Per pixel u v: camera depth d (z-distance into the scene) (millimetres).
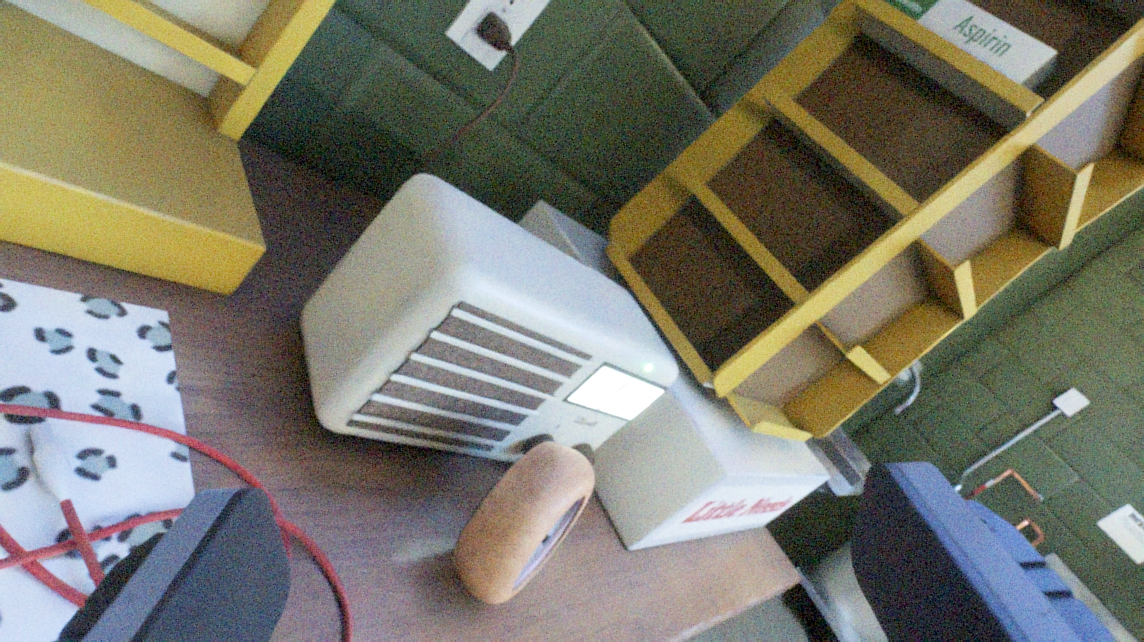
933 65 579
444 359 379
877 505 83
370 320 378
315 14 441
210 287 415
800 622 2995
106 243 359
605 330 449
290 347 438
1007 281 710
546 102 748
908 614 76
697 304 698
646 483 580
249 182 549
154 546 77
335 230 601
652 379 508
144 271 383
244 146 587
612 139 845
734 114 720
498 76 689
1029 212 671
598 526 572
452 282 346
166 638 63
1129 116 624
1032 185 609
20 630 226
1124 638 2629
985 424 3097
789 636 2791
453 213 384
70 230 344
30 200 323
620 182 919
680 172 745
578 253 696
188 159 420
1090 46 537
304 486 363
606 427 535
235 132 476
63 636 66
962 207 595
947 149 584
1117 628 2648
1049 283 2962
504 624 402
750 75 882
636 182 937
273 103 592
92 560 250
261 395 388
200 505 78
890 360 761
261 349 416
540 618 430
